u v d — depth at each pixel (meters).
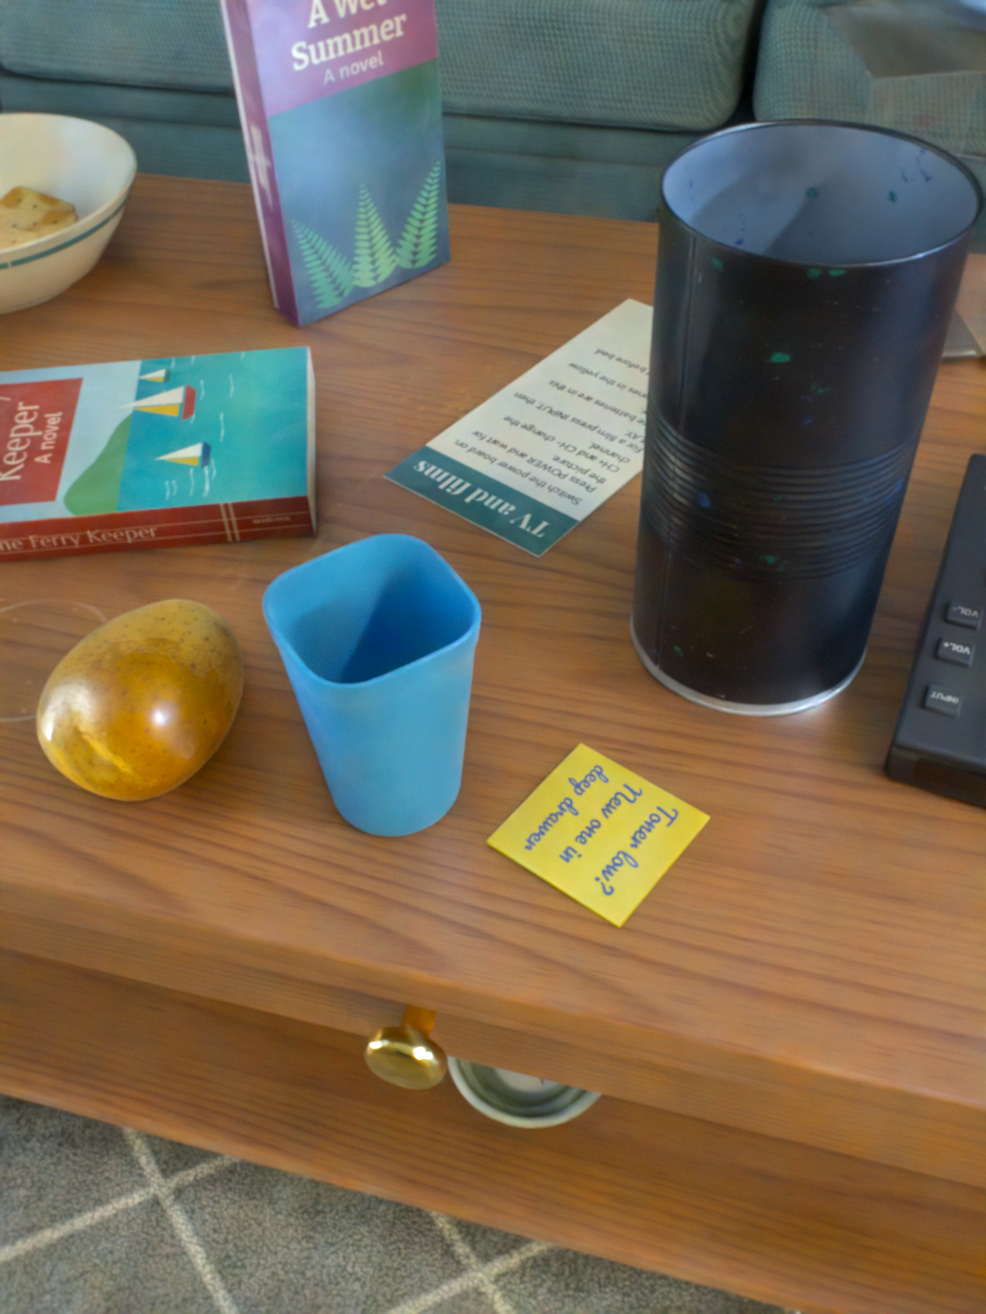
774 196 0.452
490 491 0.611
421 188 0.726
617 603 0.556
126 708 0.444
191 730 0.454
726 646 0.484
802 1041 0.410
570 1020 0.424
